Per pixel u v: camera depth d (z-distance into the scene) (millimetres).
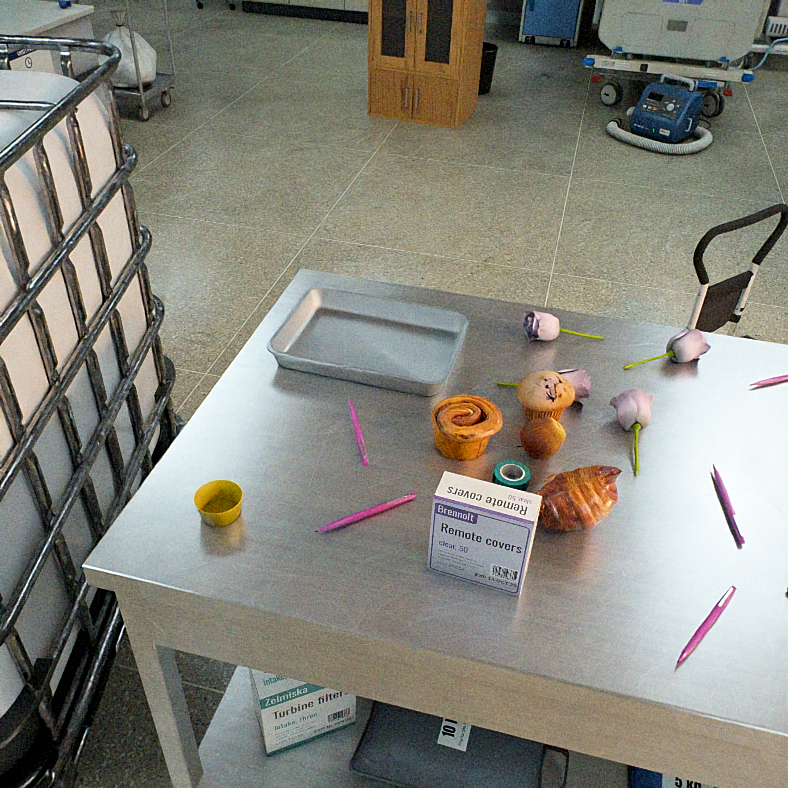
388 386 1265
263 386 1270
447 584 966
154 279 3256
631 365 1341
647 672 878
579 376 1233
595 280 3376
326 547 1007
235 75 5550
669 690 862
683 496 1102
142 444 1960
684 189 4197
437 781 1323
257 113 4930
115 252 1787
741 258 3585
